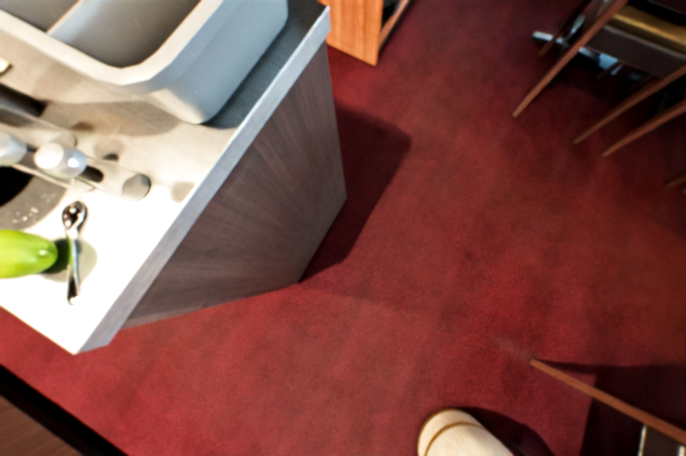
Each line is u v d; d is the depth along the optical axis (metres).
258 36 0.289
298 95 0.391
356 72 1.378
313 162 0.588
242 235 0.449
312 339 1.083
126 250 0.264
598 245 1.182
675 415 1.032
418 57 1.403
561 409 1.033
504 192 1.235
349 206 1.213
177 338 1.079
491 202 1.223
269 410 1.024
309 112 0.451
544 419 1.025
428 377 1.055
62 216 0.259
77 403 1.023
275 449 0.995
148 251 0.264
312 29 0.330
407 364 1.065
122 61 0.262
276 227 0.578
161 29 0.279
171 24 0.285
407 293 1.127
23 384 1.037
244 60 0.289
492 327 1.099
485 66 1.393
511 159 1.273
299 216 0.692
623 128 1.317
